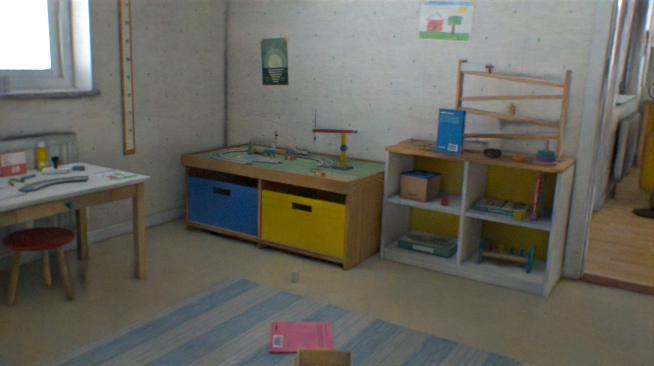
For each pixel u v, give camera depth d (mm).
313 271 2947
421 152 2924
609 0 2685
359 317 2439
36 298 2517
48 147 2851
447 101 3188
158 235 3423
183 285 2713
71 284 2678
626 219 4158
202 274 2854
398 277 2908
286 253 3196
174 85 3603
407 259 3098
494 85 3039
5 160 2553
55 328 2258
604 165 4272
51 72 3092
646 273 3092
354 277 2887
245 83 3918
